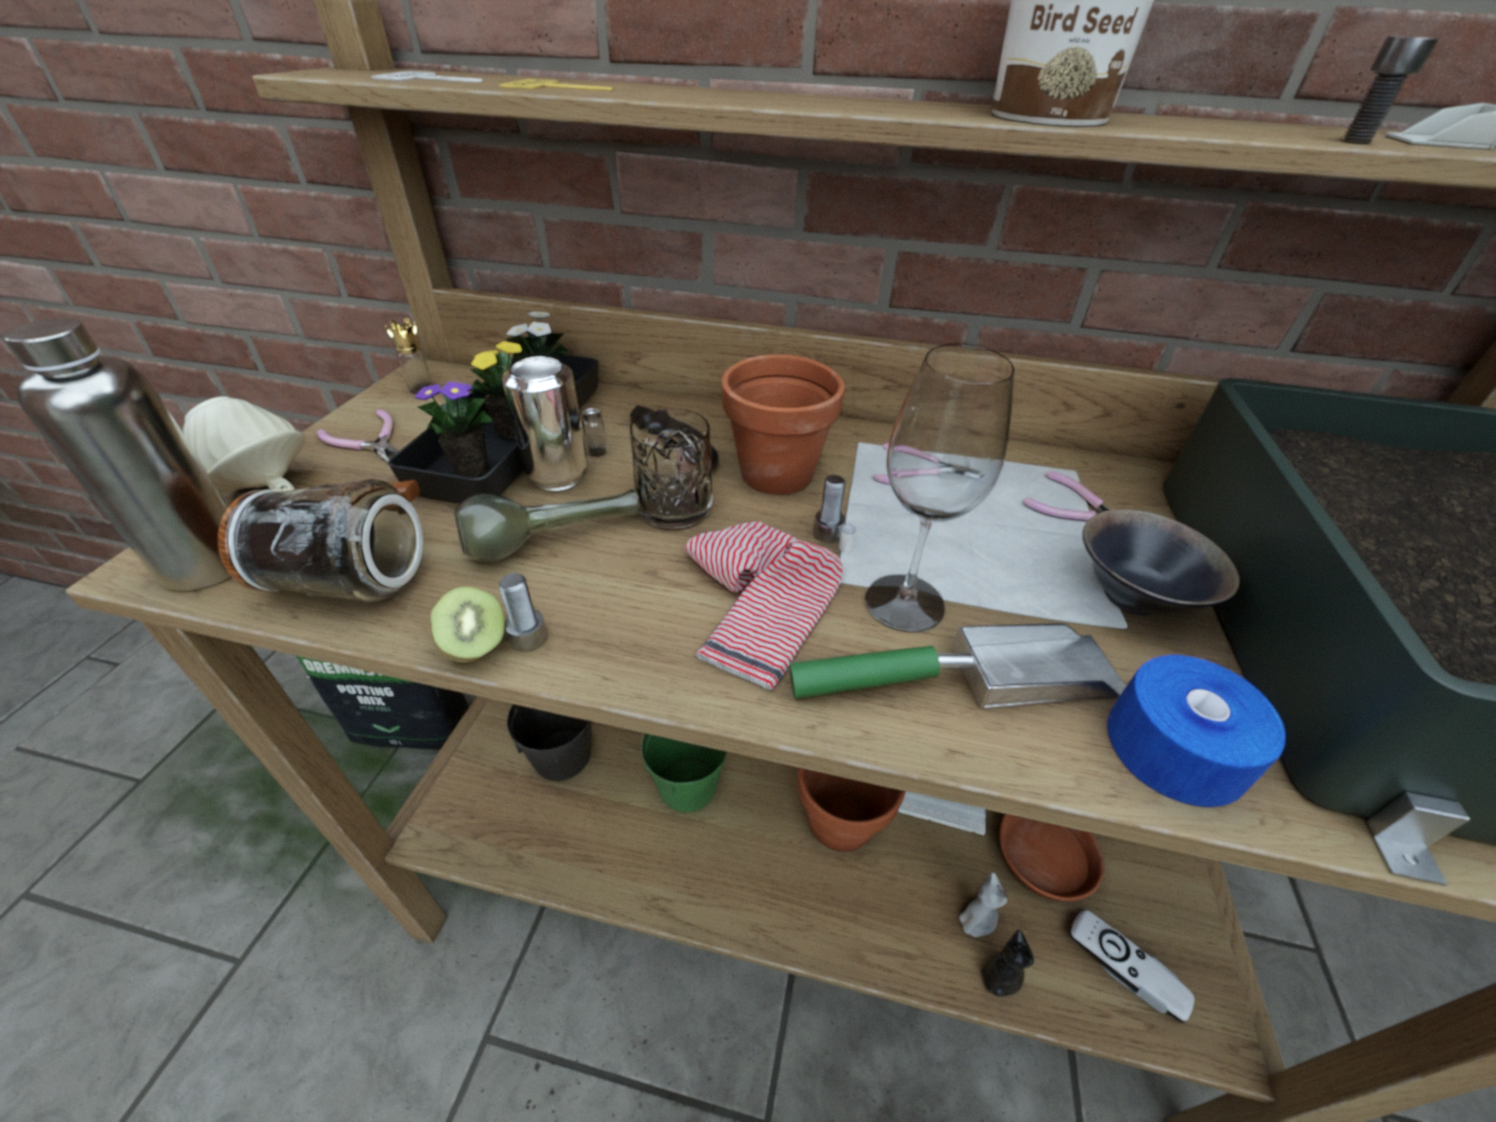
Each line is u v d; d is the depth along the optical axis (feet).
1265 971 3.714
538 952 3.679
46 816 4.185
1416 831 1.343
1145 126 1.798
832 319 2.692
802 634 1.752
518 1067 3.288
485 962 3.636
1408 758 1.274
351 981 3.548
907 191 2.343
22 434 4.472
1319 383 2.436
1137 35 1.658
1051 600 1.910
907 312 2.617
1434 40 1.509
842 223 2.458
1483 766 1.244
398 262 2.739
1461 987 3.679
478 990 3.533
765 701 1.611
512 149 2.559
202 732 4.684
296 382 3.599
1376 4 1.804
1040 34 1.654
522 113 1.979
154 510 1.672
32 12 2.636
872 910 3.012
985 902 2.774
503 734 3.661
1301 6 1.838
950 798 1.488
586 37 2.262
